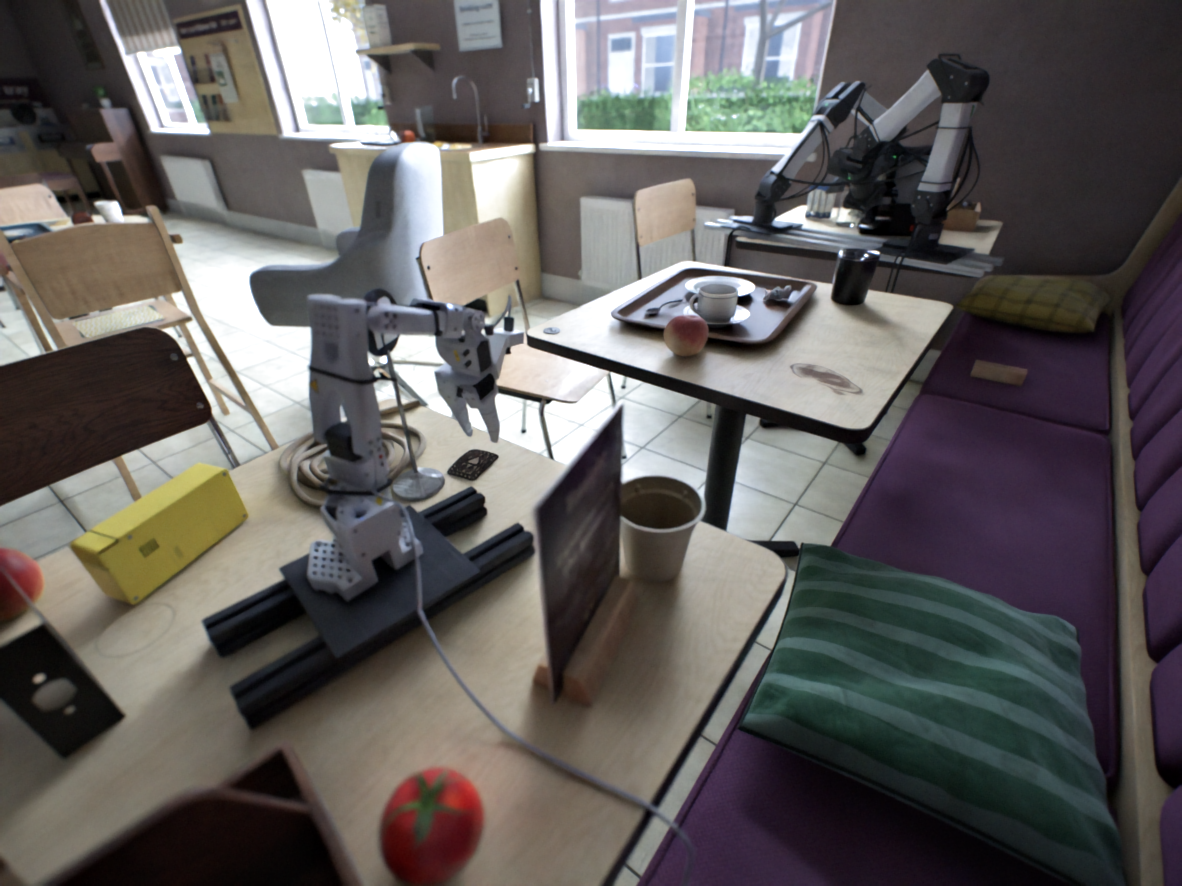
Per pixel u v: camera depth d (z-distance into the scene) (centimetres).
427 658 50.4
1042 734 60.9
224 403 243.0
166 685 48.8
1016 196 205.6
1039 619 76.1
